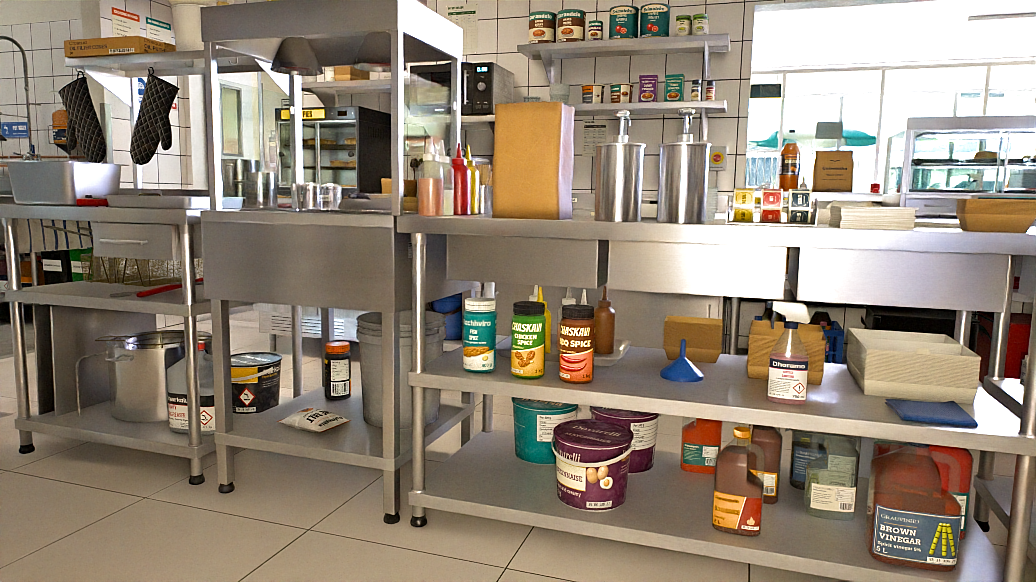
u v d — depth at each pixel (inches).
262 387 101.90
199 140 197.83
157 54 97.59
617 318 136.10
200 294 94.94
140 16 179.05
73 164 91.96
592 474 73.54
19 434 98.53
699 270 70.78
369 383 88.67
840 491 72.78
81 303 91.61
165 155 189.16
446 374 76.14
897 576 63.08
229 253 81.73
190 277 86.06
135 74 112.38
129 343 98.98
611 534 71.37
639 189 68.19
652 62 153.04
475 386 74.39
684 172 65.12
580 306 73.83
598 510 74.32
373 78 174.95
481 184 89.95
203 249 82.88
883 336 80.91
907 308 131.85
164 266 110.37
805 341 74.27
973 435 59.85
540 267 76.14
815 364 74.15
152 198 86.43
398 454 79.32
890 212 60.21
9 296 95.73
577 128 159.96
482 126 167.06
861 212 60.83
